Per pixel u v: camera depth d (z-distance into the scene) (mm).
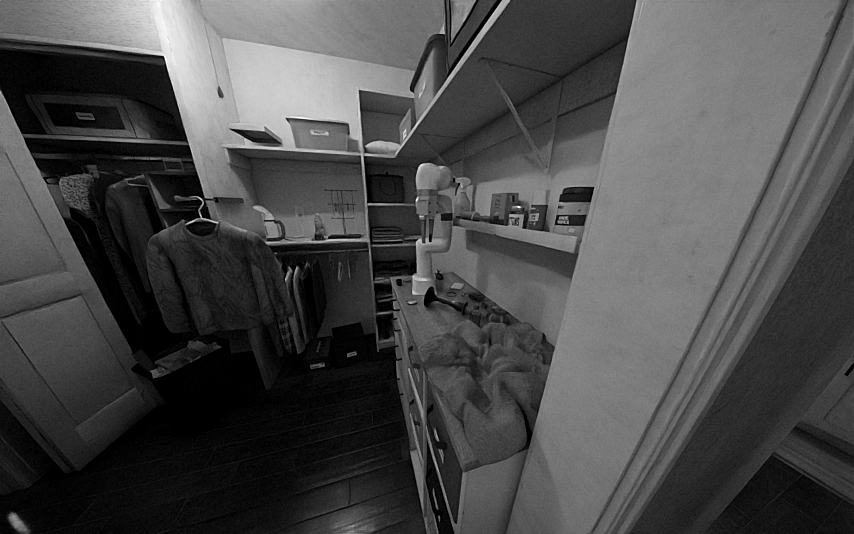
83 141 1166
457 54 545
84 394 1143
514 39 448
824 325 325
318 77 1609
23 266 959
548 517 375
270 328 1576
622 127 222
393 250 2210
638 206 216
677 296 193
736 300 166
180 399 1220
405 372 1134
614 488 263
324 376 1818
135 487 1062
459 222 1021
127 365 1340
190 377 1249
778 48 133
